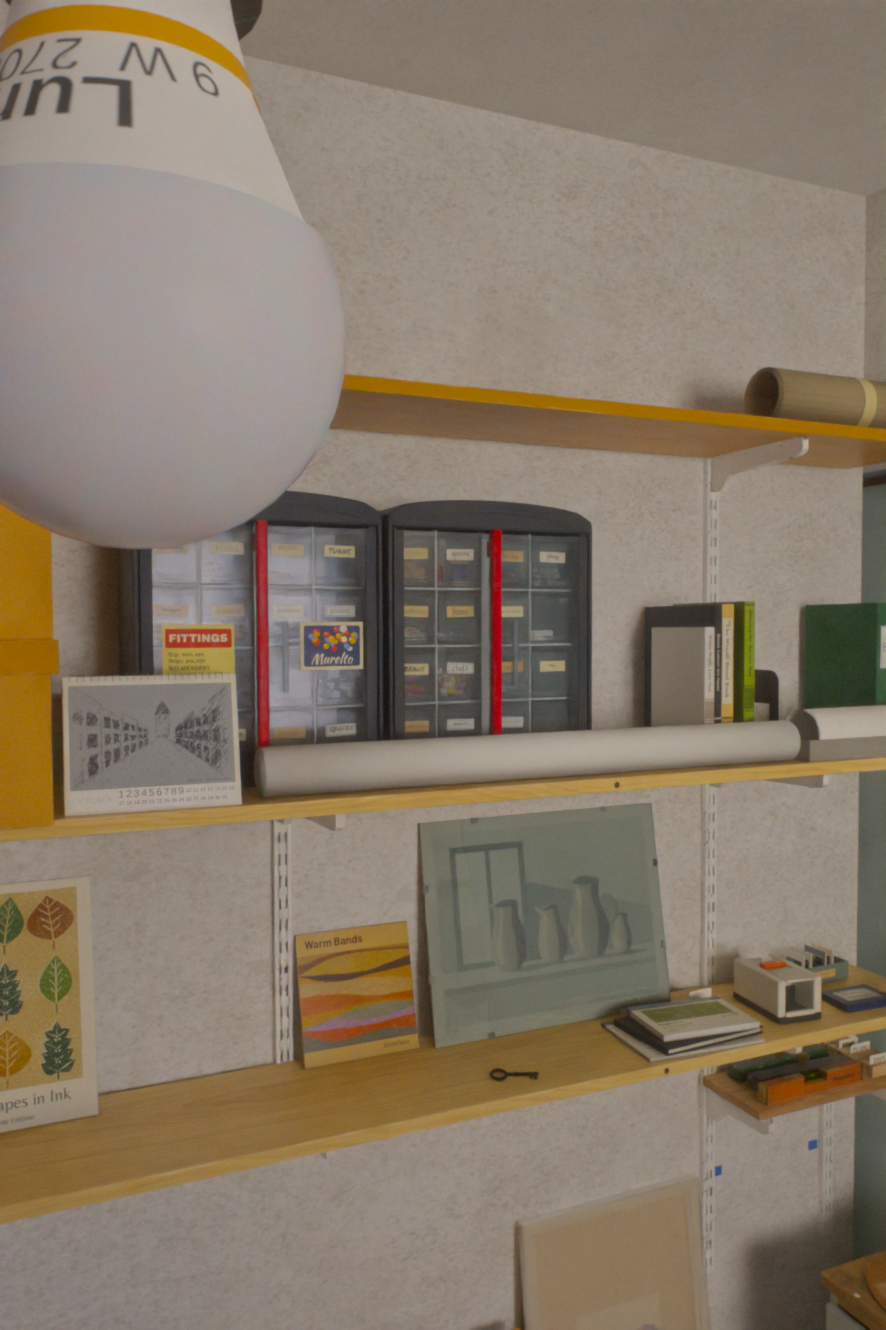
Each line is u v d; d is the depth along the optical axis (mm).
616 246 1673
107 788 1111
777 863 1860
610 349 1676
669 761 1404
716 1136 1825
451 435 1532
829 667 1790
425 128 1530
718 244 1757
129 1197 1408
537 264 1615
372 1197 1557
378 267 1507
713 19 1337
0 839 1048
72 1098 1308
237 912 1456
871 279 1884
